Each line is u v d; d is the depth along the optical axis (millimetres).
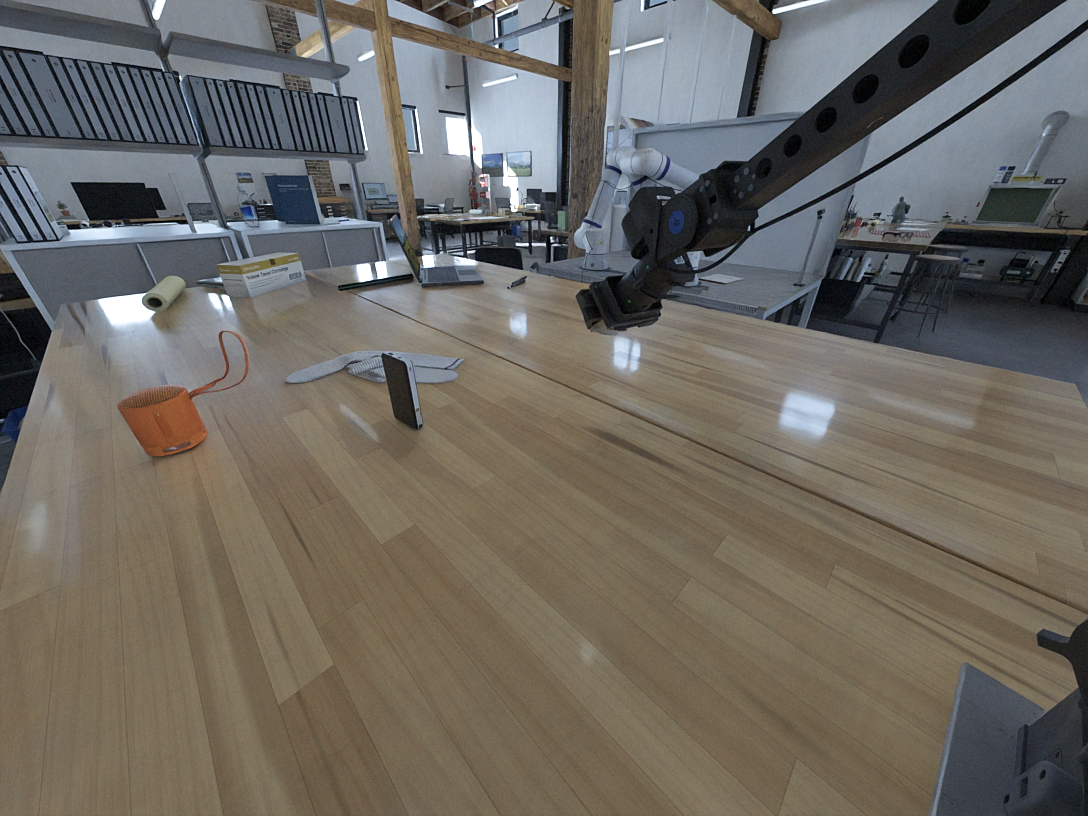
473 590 392
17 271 1674
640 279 467
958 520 477
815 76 6031
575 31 3775
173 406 563
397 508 491
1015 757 272
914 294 5467
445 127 11301
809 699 310
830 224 2908
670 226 420
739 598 386
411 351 953
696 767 273
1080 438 635
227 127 2026
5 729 290
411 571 411
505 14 9612
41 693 311
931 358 929
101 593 387
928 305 3787
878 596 388
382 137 10191
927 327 4180
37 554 427
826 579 405
